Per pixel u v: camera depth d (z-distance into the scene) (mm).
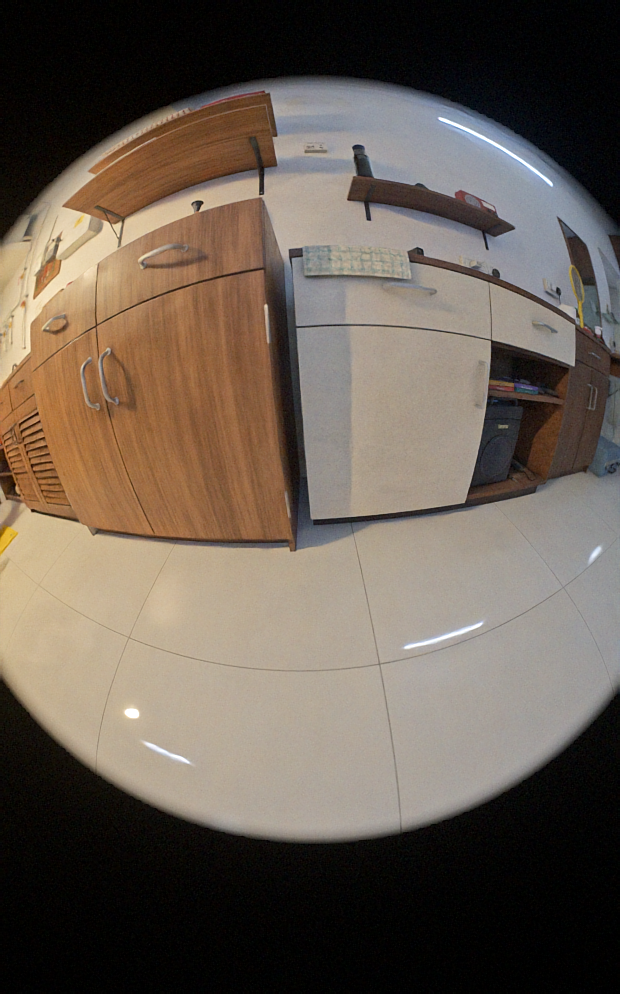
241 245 318
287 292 744
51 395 400
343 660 364
